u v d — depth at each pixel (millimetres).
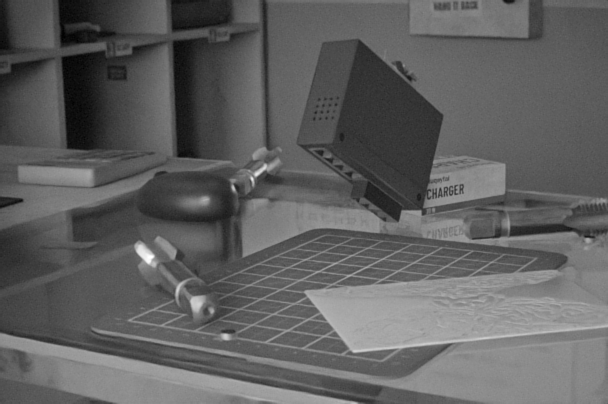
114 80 2844
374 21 2942
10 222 1050
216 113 3187
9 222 1050
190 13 2894
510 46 2787
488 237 945
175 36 2754
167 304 784
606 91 2703
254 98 3116
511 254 897
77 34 2516
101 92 2873
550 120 2788
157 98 2795
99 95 2879
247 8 3054
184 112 3238
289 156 3167
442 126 2929
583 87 2727
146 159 1275
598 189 2776
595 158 2759
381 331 713
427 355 679
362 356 679
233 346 699
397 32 2920
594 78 2709
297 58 3077
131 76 2815
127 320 751
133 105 2835
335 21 2995
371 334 715
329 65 940
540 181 2842
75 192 1175
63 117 2469
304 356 681
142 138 2847
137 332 728
